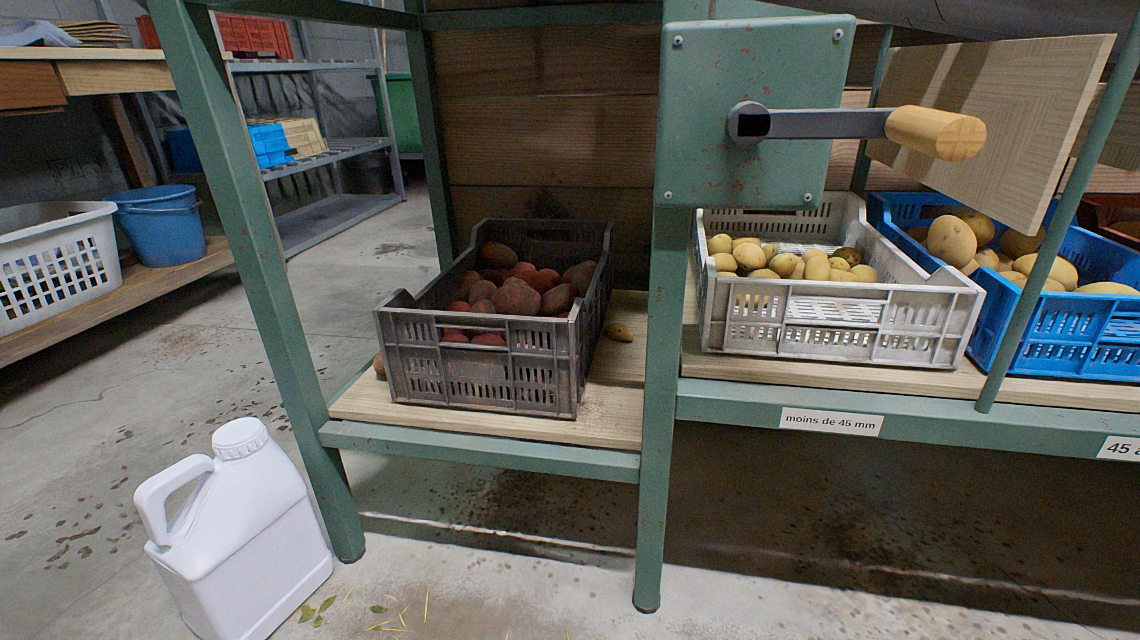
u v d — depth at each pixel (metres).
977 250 0.793
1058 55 0.494
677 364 0.607
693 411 0.632
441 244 1.244
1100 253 0.799
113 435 1.272
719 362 0.654
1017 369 0.601
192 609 0.730
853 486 1.052
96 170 2.048
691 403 0.627
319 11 0.744
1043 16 0.576
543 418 0.773
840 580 0.864
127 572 0.918
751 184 0.486
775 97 0.449
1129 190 0.981
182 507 0.722
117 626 0.828
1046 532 0.939
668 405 0.635
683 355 0.672
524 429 0.752
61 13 1.901
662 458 0.675
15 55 1.278
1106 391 0.576
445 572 0.899
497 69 1.102
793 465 1.111
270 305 0.686
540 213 1.227
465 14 1.010
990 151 0.590
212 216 2.585
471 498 1.052
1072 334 0.574
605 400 0.810
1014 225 0.542
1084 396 0.571
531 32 1.057
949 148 0.333
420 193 3.659
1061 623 0.789
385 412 0.798
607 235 1.048
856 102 1.002
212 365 1.566
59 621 0.838
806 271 0.804
